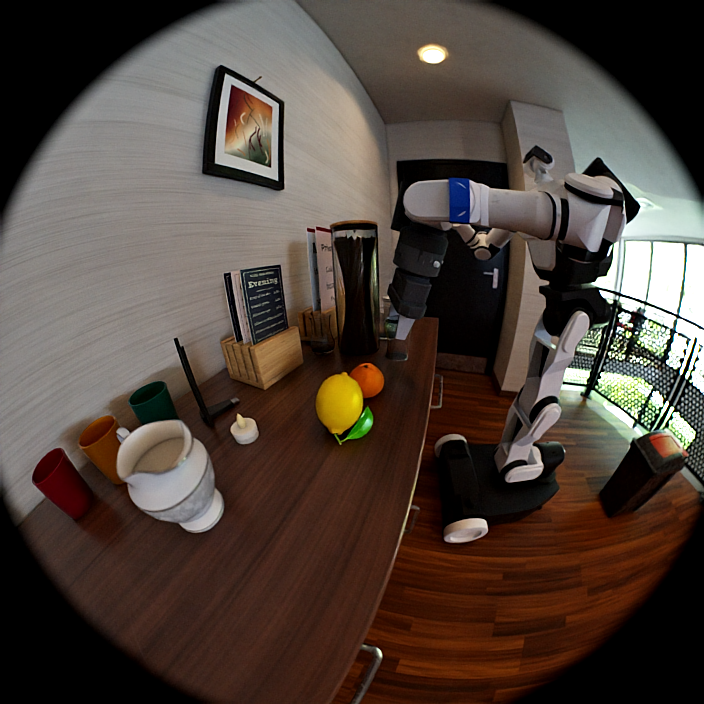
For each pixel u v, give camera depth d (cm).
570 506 65.9
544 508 72.2
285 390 37.9
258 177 42.2
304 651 5.6
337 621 8.1
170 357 34.0
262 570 11.6
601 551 33.5
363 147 102.2
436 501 94.3
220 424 29.0
